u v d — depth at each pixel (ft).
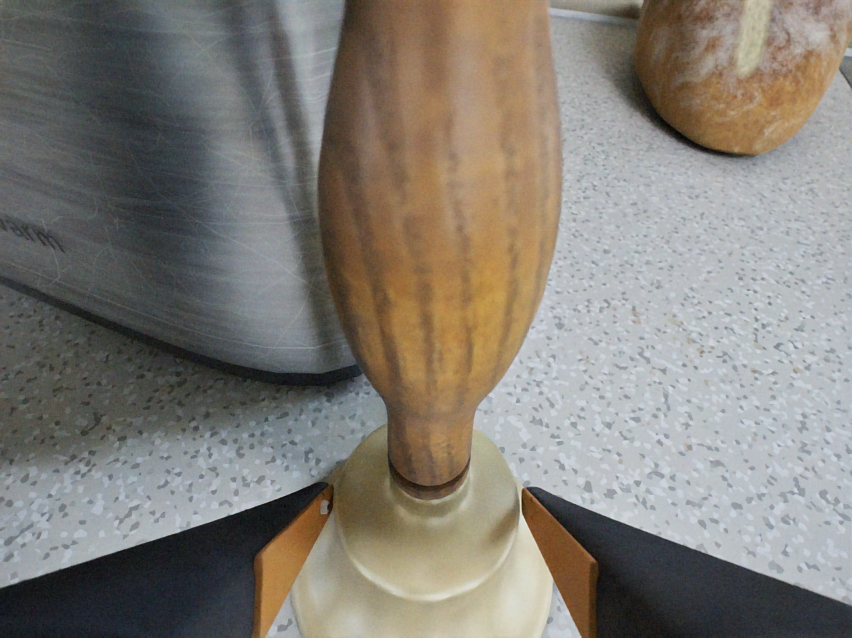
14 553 0.485
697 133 1.037
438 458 0.260
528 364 0.664
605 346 0.690
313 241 0.434
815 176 1.014
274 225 0.410
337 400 0.616
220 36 0.302
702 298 0.762
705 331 0.716
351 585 0.375
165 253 0.455
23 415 0.585
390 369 0.173
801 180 1.002
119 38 0.307
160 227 0.428
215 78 0.320
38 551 0.487
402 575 0.324
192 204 0.399
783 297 0.770
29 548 0.489
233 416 0.595
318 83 0.341
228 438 0.576
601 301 0.749
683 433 0.603
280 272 0.451
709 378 0.660
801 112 0.971
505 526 0.347
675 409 0.625
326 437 0.581
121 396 0.608
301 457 0.563
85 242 0.493
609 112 1.172
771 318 0.739
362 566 0.333
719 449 0.590
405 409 0.205
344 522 0.347
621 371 0.662
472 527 0.335
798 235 0.878
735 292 0.774
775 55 0.933
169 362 0.644
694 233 0.871
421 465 0.266
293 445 0.573
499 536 0.342
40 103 0.365
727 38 0.962
